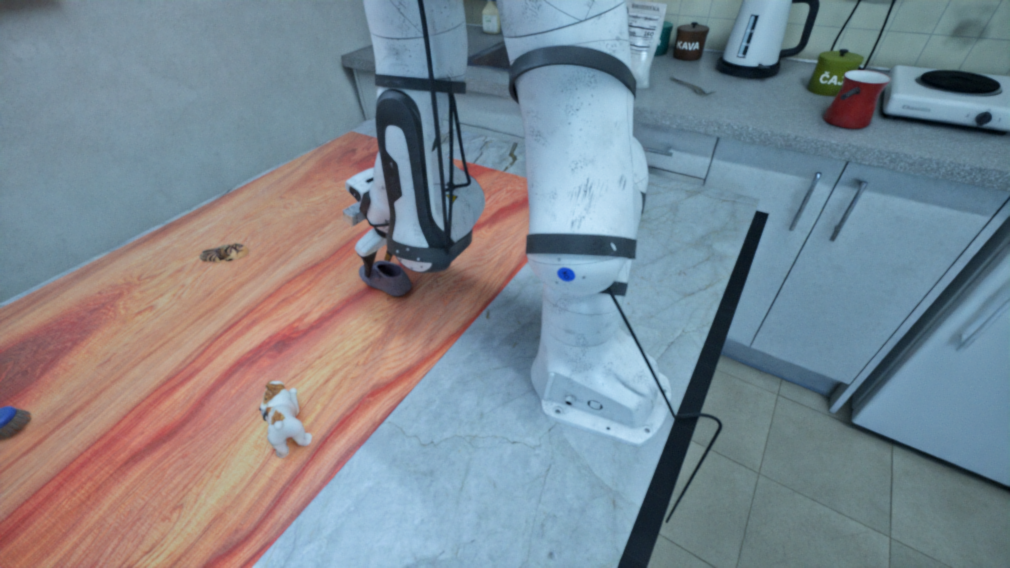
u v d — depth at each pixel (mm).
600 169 405
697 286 874
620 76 376
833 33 1329
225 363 786
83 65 1170
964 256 1020
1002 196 923
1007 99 970
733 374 1606
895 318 1186
